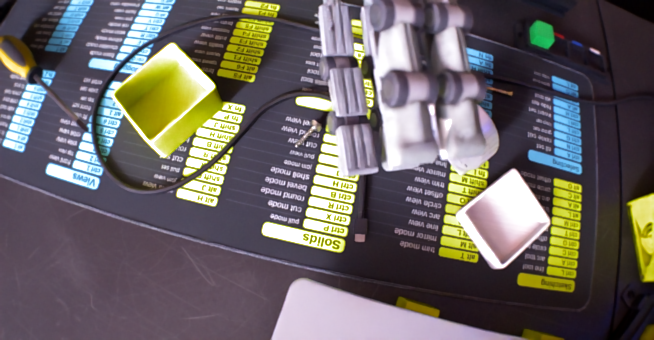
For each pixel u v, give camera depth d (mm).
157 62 357
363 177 361
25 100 374
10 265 324
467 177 371
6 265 323
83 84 382
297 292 292
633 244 362
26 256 329
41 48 395
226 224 348
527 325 335
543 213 346
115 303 324
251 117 373
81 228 342
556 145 387
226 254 344
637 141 401
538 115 396
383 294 341
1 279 319
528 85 401
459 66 167
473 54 413
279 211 354
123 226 346
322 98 384
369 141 223
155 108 374
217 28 407
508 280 344
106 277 331
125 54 394
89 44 398
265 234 347
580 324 335
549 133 391
